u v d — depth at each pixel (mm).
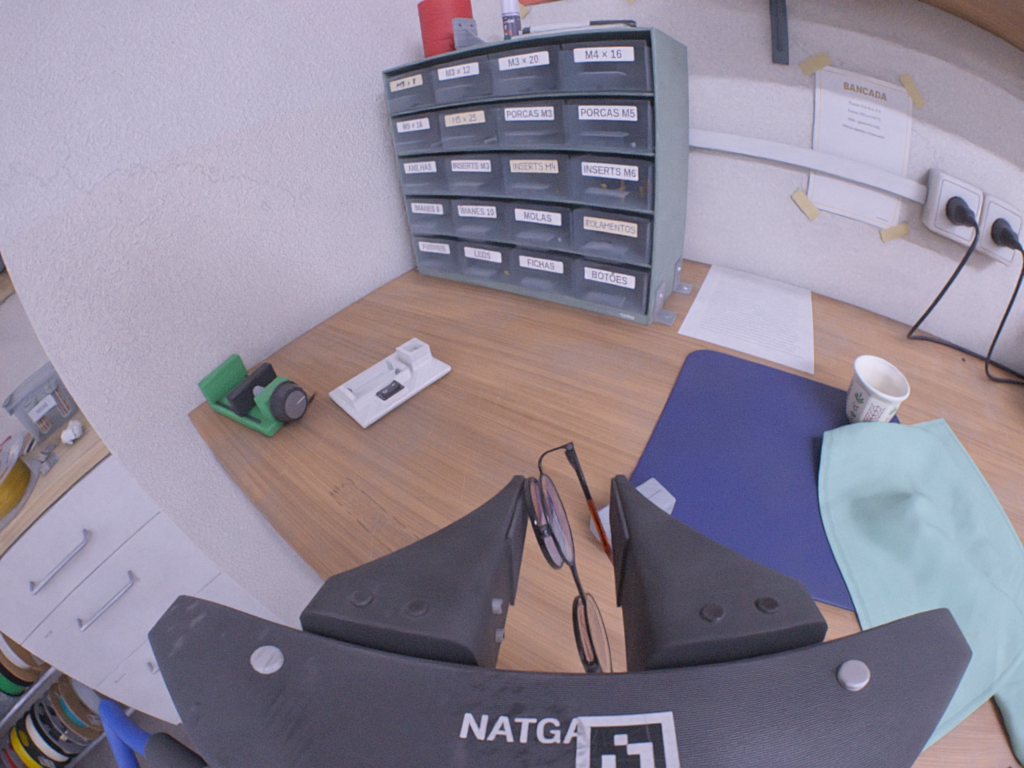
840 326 427
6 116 143
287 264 522
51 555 410
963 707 71
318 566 267
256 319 508
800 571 209
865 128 327
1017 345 264
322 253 564
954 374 313
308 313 576
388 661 52
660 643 55
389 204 633
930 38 177
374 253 642
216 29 304
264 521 595
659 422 343
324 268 575
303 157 483
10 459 377
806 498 253
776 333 429
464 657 61
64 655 398
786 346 407
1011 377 273
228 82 353
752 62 381
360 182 574
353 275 622
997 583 115
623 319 487
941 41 166
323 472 342
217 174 395
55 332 279
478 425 371
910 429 243
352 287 628
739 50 382
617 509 107
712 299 505
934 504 192
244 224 450
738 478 282
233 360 438
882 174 338
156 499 428
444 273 632
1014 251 208
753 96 412
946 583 143
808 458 281
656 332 457
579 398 384
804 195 442
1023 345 254
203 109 344
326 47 433
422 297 593
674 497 281
